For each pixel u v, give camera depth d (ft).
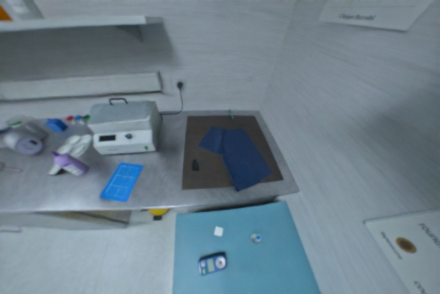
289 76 1.859
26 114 2.158
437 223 0.546
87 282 2.520
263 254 1.557
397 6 0.637
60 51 1.536
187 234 1.656
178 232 1.660
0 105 1.904
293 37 1.654
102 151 1.772
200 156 2.027
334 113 1.200
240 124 2.644
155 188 1.612
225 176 1.833
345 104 1.078
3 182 1.356
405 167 0.692
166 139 2.205
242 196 1.657
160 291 2.631
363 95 0.919
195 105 2.761
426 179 0.600
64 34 1.405
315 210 1.472
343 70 1.057
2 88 1.597
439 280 0.519
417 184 0.637
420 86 0.604
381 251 0.788
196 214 1.852
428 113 0.584
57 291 2.315
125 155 1.900
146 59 1.882
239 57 2.071
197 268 1.406
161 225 3.651
